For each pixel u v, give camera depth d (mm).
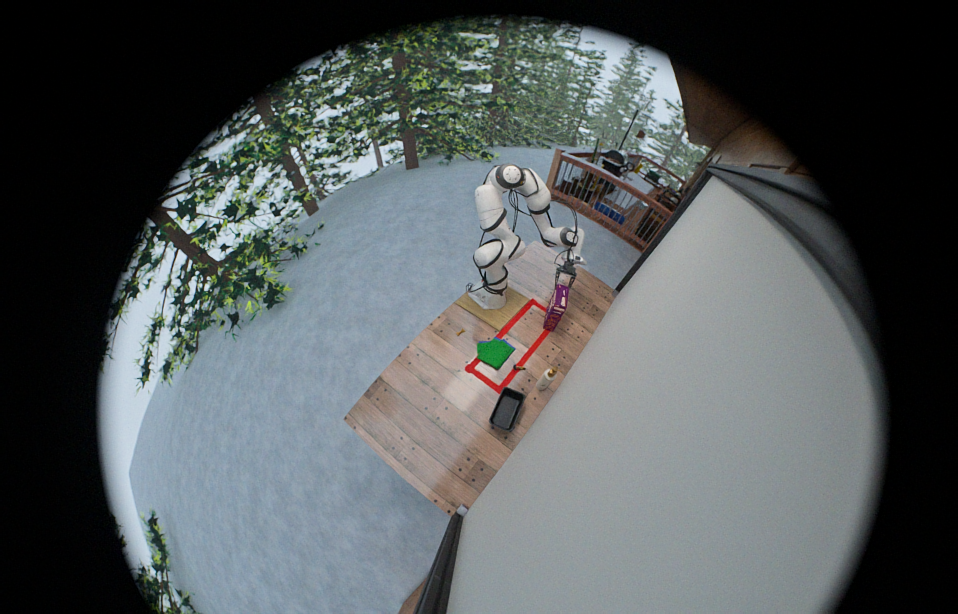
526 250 1285
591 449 265
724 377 107
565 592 122
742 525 51
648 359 261
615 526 133
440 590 303
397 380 981
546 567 166
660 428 157
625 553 106
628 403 247
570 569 138
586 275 1283
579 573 127
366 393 951
